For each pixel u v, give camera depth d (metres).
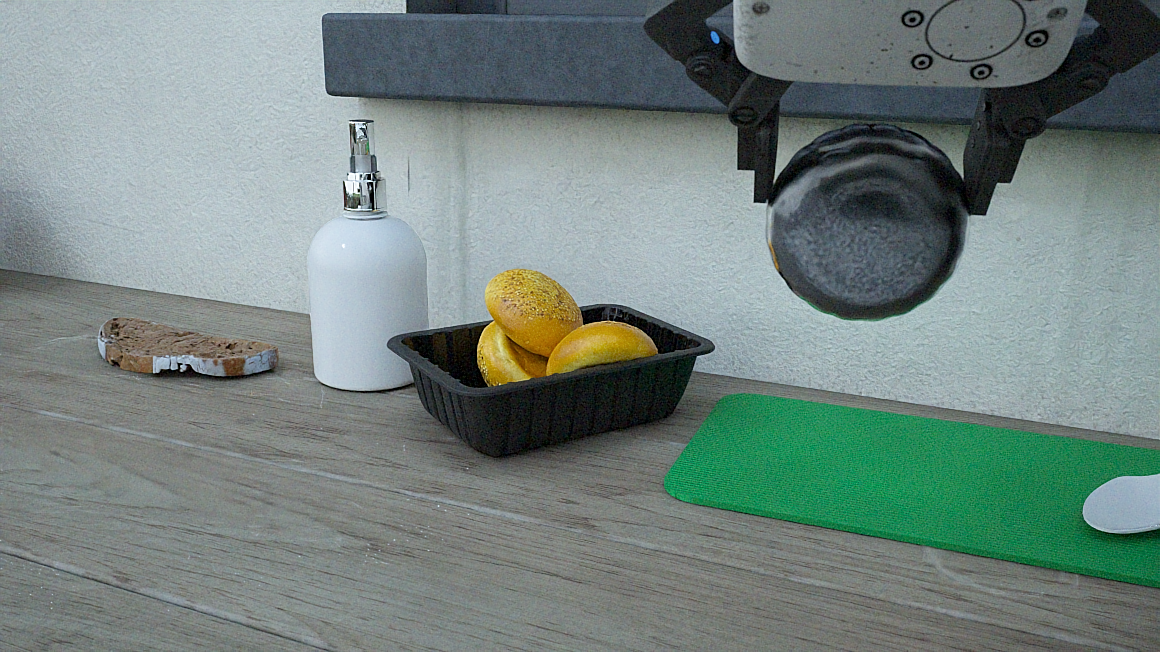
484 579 0.479
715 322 0.765
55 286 1.004
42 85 0.985
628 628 0.442
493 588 0.472
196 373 0.758
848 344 0.729
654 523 0.536
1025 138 0.332
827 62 0.309
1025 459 0.615
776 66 0.316
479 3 0.870
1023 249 0.667
